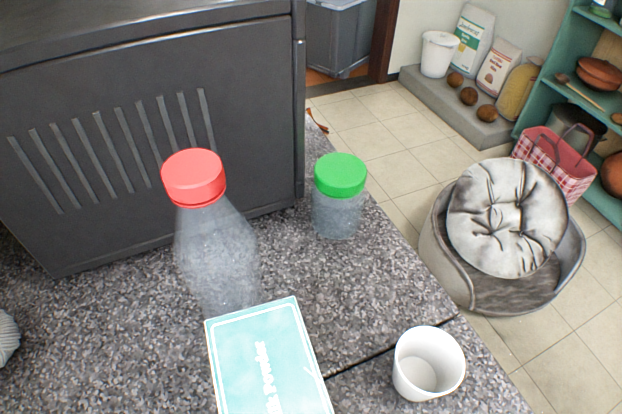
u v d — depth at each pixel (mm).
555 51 1543
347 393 360
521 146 1635
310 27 2329
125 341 387
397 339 399
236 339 197
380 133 2101
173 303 420
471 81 2326
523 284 1357
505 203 1374
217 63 316
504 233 1375
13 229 339
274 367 187
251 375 184
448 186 1462
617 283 1446
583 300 1391
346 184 417
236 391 178
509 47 2000
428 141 2063
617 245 1587
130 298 422
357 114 2227
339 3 2127
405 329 407
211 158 227
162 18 270
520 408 349
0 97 253
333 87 2438
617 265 1510
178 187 210
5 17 286
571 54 1610
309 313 417
